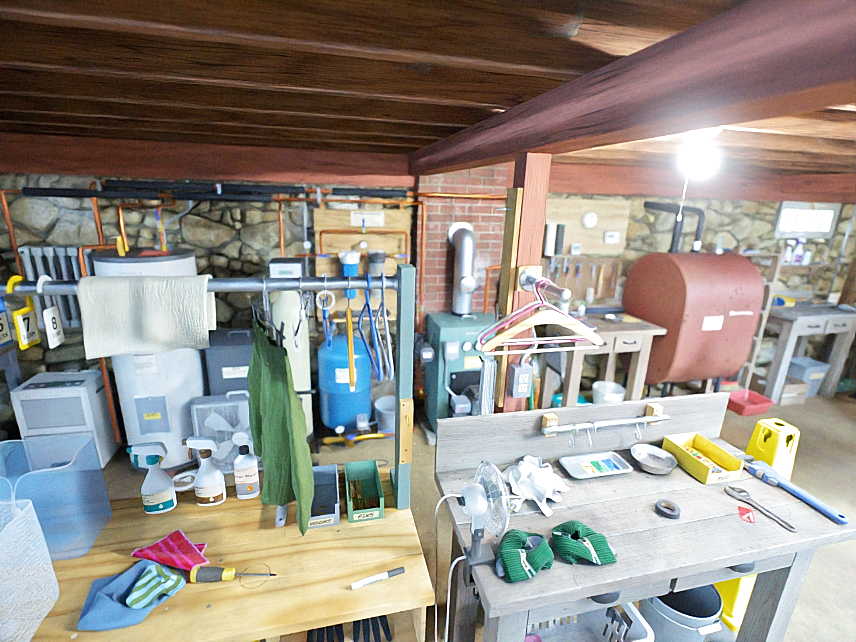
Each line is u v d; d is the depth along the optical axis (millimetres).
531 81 1374
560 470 1482
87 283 924
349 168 2961
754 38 604
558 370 3312
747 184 3776
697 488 1410
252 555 1106
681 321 3128
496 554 1122
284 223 3032
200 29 809
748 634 1481
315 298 3179
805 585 2047
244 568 1067
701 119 744
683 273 3099
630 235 3662
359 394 2956
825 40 520
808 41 538
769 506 1336
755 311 3256
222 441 2784
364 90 1267
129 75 1132
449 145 2046
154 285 957
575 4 956
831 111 1678
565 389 3268
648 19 1004
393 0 871
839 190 3437
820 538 1219
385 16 875
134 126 2155
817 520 1282
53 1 749
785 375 3851
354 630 1140
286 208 3007
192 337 1008
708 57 676
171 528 1185
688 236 3864
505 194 3221
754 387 4138
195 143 2703
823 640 1788
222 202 2848
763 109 653
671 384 4007
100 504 1213
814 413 3778
